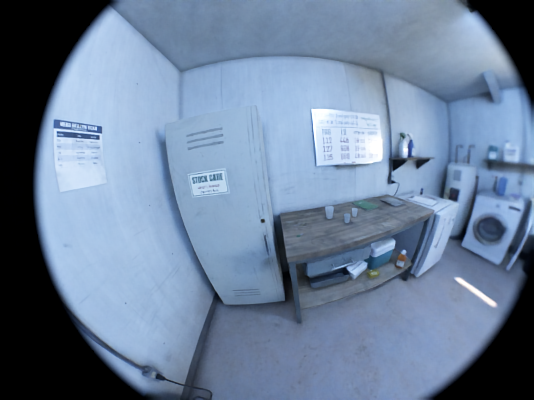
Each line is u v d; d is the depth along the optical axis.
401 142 1.074
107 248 0.244
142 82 0.410
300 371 0.410
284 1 0.361
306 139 1.046
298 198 1.141
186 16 0.306
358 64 0.935
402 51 0.622
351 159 1.120
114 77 0.231
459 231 1.084
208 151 0.629
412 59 0.671
